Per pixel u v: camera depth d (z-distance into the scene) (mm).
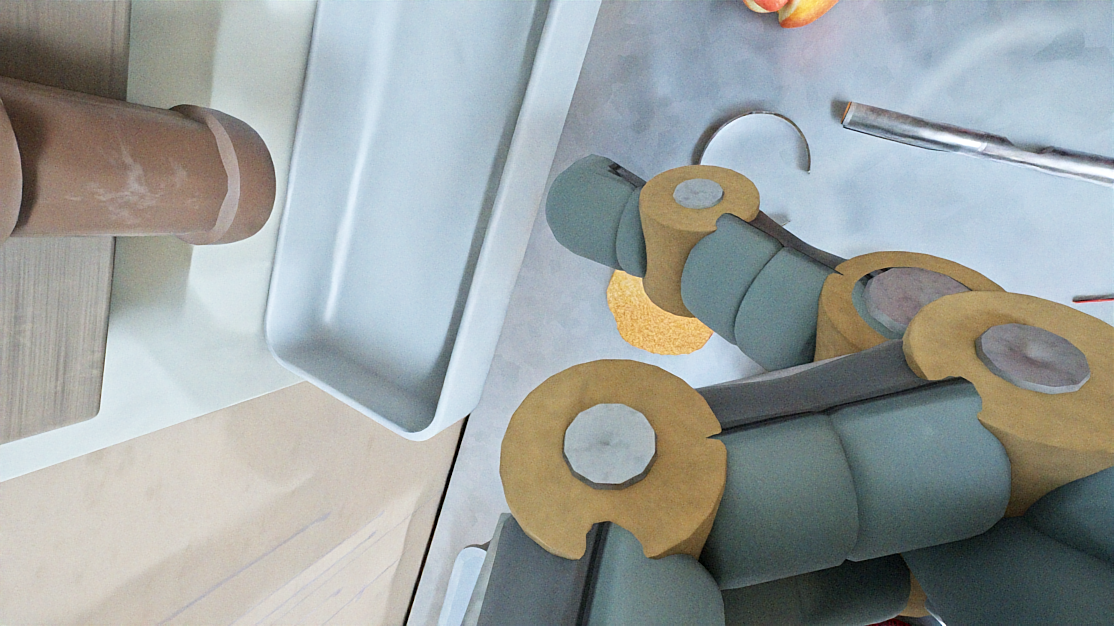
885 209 265
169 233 95
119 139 79
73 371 108
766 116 275
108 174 77
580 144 320
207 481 203
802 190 278
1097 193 235
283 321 181
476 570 370
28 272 95
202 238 98
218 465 205
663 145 302
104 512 171
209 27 129
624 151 311
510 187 136
